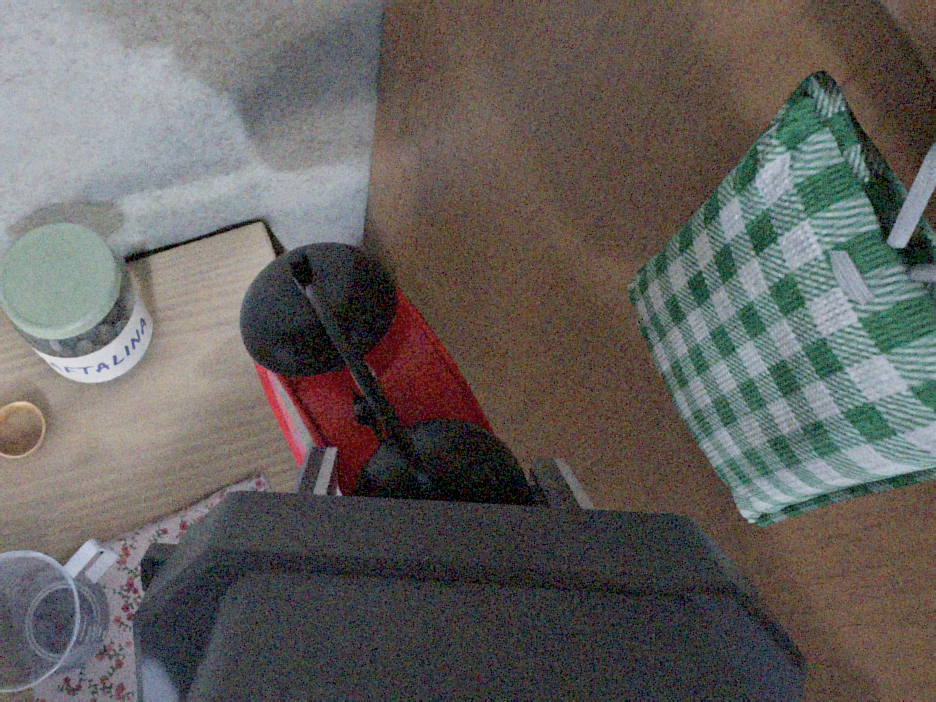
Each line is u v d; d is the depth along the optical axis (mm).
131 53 460
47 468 603
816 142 146
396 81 514
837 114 144
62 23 423
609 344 336
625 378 332
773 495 184
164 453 606
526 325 424
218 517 157
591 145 299
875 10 168
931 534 197
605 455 376
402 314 242
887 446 141
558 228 349
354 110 586
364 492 211
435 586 138
